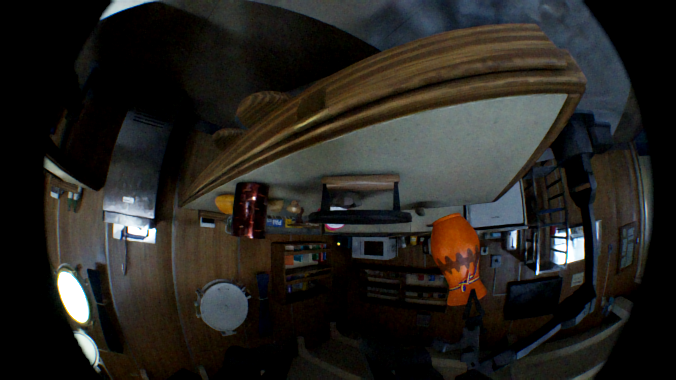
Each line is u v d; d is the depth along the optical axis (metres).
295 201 0.594
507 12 0.077
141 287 0.658
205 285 1.121
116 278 0.483
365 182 0.316
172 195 1.005
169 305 0.816
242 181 0.373
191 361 0.765
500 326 1.370
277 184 0.403
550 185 1.150
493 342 1.350
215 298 1.118
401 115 0.153
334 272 2.479
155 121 0.661
